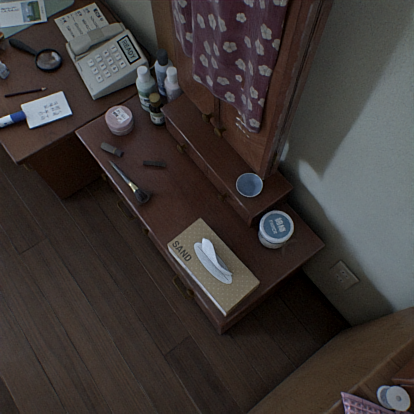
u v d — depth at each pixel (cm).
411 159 78.1
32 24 158.2
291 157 115.0
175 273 163.9
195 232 118.0
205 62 87.5
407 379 63.5
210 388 148.8
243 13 69.4
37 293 162.0
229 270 113.7
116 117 134.5
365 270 118.8
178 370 151.0
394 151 80.4
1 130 142.1
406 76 68.4
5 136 141.3
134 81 147.4
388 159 83.1
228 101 92.5
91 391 149.2
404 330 85.2
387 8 64.5
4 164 182.9
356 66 75.8
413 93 69.2
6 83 149.1
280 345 153.7
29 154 138.8
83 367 152.0
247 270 113.7
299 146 108.0
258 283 112.3
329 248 129.7
